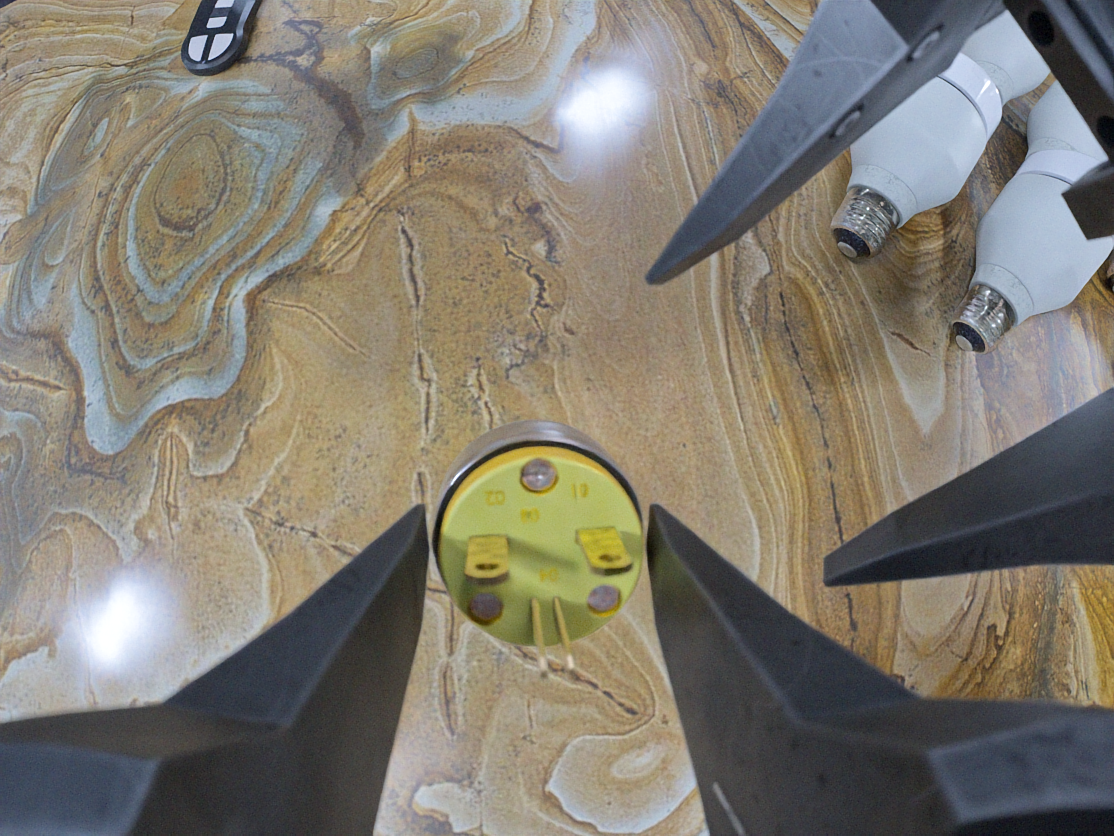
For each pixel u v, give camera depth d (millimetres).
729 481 227
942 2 62
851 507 229
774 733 62
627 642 210
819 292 252
